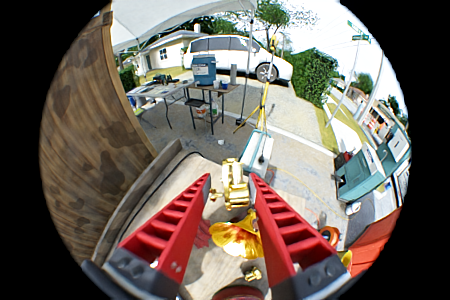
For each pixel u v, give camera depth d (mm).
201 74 1150
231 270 197
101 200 267
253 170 688
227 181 90
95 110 192
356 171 771
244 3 512
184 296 109
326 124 2004
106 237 146
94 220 199
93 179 230
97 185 250
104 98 212
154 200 333
